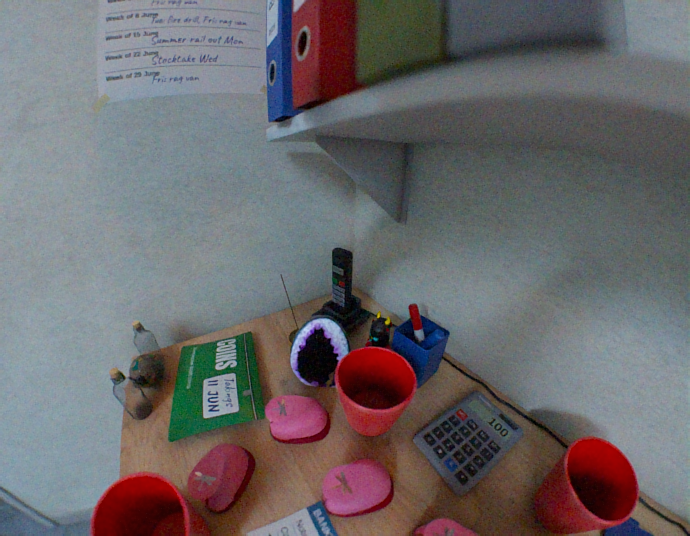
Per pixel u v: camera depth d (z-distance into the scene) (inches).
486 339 14.57
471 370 16.06
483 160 12.10
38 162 8.41
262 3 11.97
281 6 8.09
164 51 10.42
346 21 6.82
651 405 6.04
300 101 8.57
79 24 6.39
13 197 7.89
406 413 13.10
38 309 10.74
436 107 5.09
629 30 3.78
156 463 9.20
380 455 10.86
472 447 10.32
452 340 17.14
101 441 16.18
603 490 5.63
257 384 14.08
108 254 13.17
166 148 13.14
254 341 18.66
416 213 17.43
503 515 7.31
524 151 10.06
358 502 7.87
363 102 6.62
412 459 10.56
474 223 13.65
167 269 16.04
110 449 16.99
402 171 16.99
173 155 13.57
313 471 10.08
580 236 8.80
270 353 17.53
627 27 3.77
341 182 21.84
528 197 10.56
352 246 25.67
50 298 11.22
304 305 23.57
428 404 13.58
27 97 6.35
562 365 10.38
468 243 14.34
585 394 9.25
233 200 17.09
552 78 2.67
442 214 15.50
